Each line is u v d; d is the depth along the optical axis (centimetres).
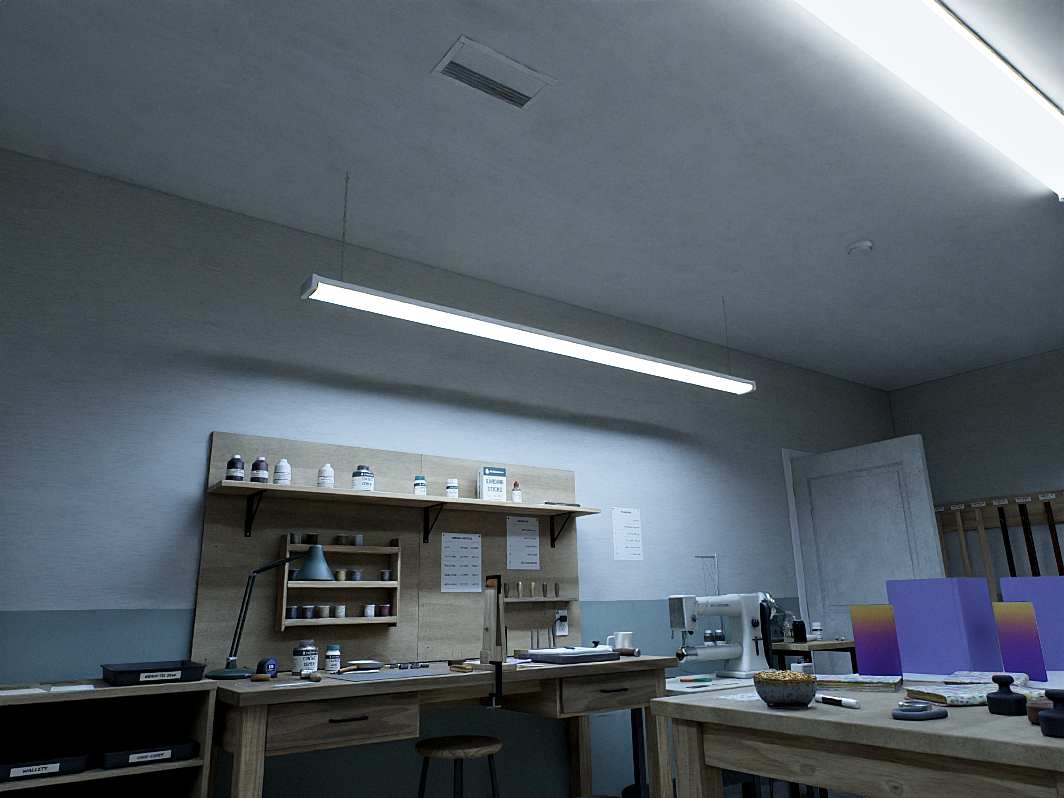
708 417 465.9
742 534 458.6
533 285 392.8
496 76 236.8
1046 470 507.6
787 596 470.1
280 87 240.6
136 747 241.1
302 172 287.3
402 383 342.7
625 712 373.5
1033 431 517.5
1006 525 519.1
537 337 318.0
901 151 282.5
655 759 303.1
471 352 370.0
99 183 285.3
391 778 297.2
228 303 303.8
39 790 229.9
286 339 314.8
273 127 260.3
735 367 494.5
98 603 253.0
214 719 243.1
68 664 244.1
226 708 234.0
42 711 234.9
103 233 281.9
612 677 296.2
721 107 255.1
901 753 120.2
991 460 536.8
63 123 255.8
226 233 310.2
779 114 259.4
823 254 365.0
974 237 351.2
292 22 214.2
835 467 475.2
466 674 254.9
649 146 275.9
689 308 428.0
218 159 277.9
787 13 215.0
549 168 288.3
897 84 245.7
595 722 361.4
